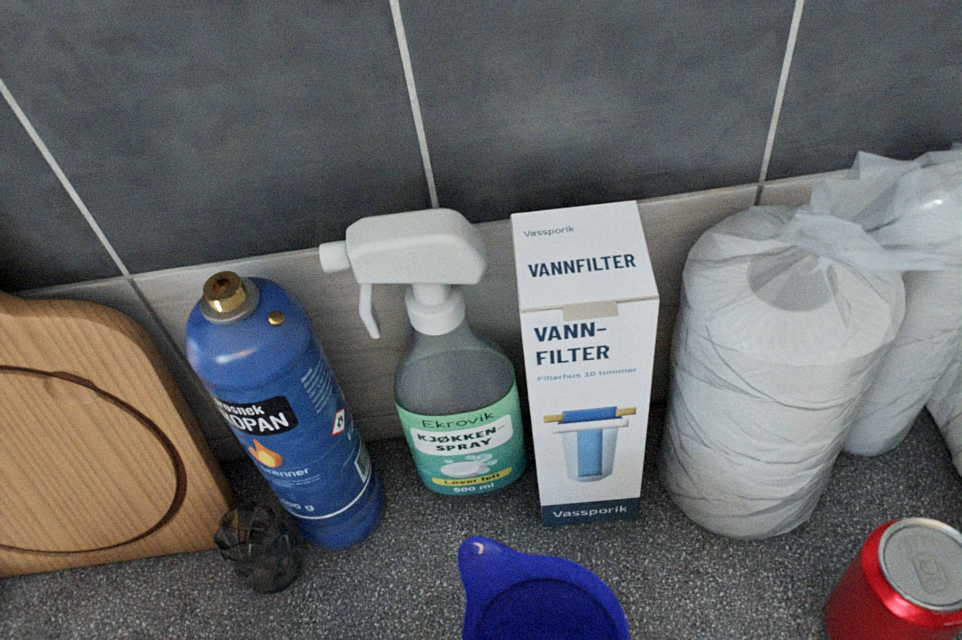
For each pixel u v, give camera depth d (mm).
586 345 453
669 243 543
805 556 598
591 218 463
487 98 442
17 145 438
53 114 425
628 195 506
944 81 460
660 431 674
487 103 444
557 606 558
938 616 455
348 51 412
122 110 427
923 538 478
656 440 669
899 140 491
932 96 468
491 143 465
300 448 523
